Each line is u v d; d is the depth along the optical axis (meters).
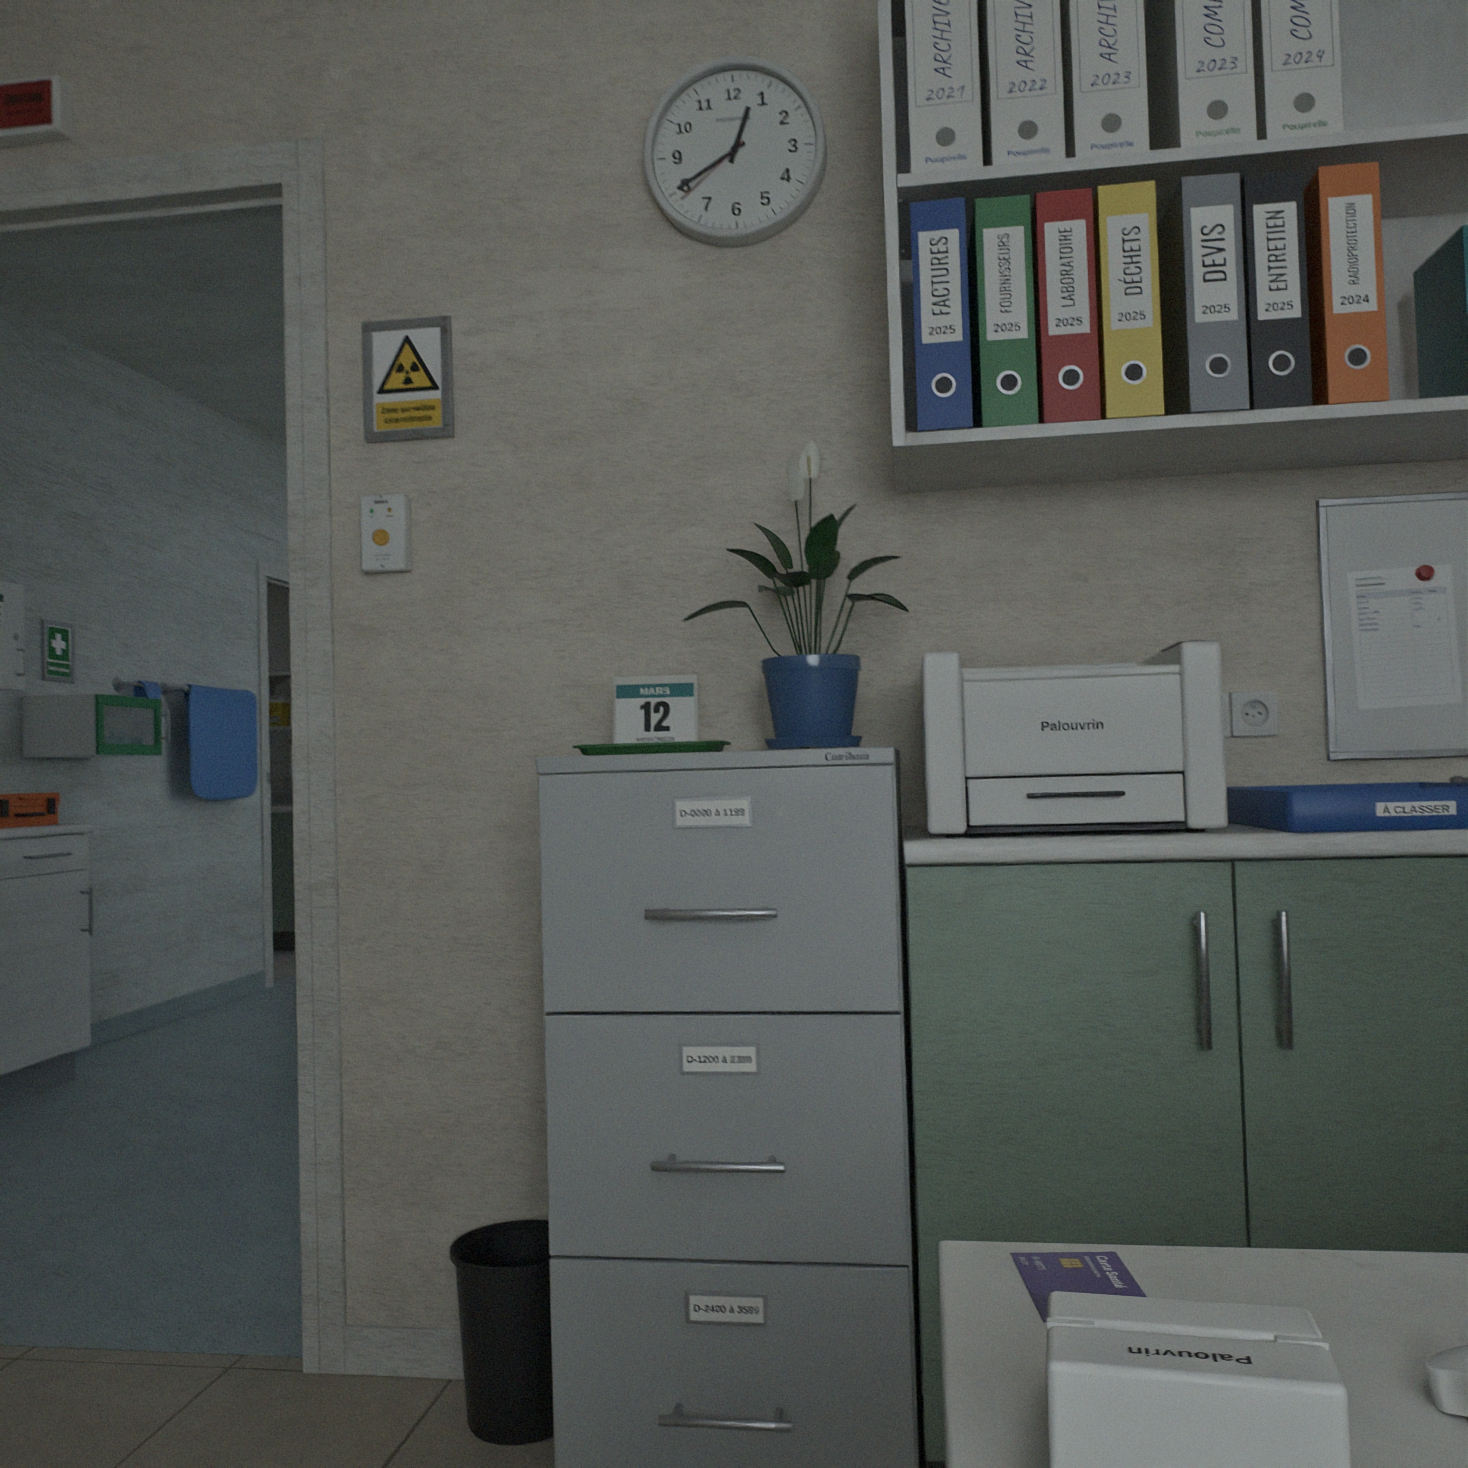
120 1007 5.253
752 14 2.171
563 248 2.208
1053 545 2.073
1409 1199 1.568
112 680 5.273
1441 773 1.978
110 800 5.233
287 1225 2.948
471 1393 1.976
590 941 1.704
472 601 2.214
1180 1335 0.439
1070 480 2.057
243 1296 2.546
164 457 5.695
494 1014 2.187
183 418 5.855
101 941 5.146
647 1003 1.691
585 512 2.189
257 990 6.310
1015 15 1.833
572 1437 1.689
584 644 2.182
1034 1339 0.576
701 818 1.684
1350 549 1.997
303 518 2.251
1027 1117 1.637
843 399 2.130
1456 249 1.764
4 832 4.073
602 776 1.708
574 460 2.194
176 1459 1.936
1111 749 1.644
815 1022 1.658
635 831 1.699
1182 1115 1.609
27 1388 2.180
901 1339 1.630
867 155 2.135
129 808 5.357
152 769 5.527
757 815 1.676
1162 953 1.618
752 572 2.144
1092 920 1.632
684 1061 1.678
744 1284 1.661
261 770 6.429
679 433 2.169
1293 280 1.734
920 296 1.799
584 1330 1.690
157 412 5.653
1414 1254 0.660
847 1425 1.637
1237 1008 1.617
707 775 1.687
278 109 2.293
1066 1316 0.457
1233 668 2.027
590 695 2.178
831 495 2.128
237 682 6.244
